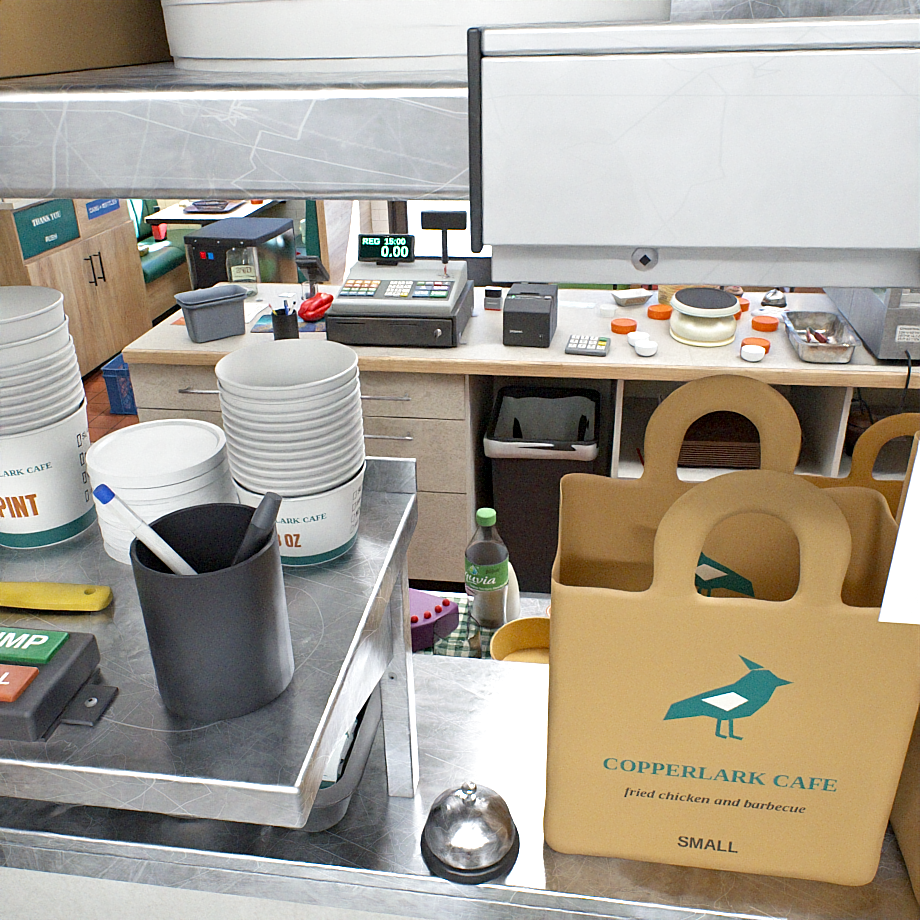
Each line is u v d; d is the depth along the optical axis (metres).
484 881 0.724
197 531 0.532
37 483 0.652
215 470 0.650
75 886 0.865
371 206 6.281
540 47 0.195
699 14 0.457
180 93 0.234
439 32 0.265
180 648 0.481
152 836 0.776
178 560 0.504
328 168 0.236
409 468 0.731
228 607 0.473
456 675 0.957
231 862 0.760
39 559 0.662
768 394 0.725
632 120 0.198
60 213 4.689
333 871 0.745
